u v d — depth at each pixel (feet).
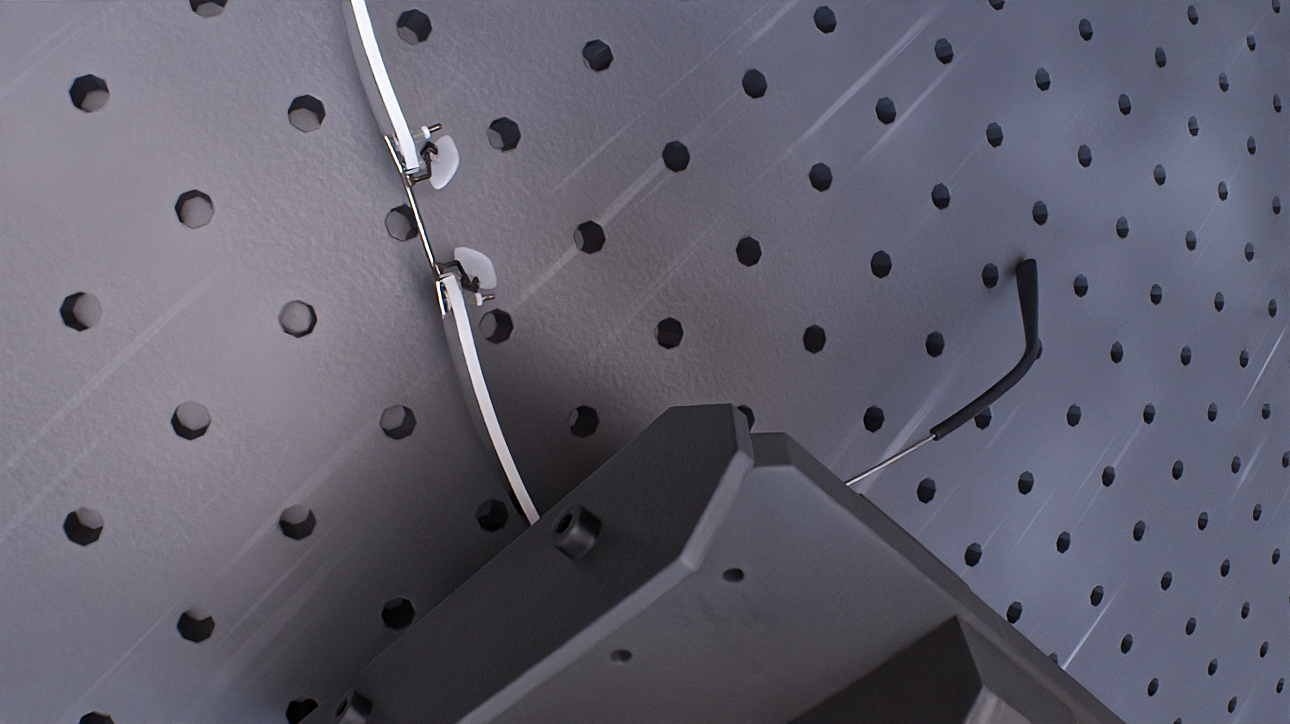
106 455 0.449
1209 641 0.918
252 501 0.485
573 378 0.568
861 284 0.664
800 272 0.639
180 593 0.470
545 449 0.562
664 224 0.589
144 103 0.447
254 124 0.473
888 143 0.668
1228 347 0.892
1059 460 0.776
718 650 0.283
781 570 0.266
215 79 0.462
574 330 0.566
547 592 0.262
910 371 0.690
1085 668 0.817
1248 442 0.923
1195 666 0.909
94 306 0.475
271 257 0.483
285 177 0.483
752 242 0.630
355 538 0.513
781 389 0.638
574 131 0.557
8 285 0.422
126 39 0.440
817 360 0.650
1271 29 0.910
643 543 0.239
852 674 0.292
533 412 0.557
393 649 0.326
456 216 0.528
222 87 0.464
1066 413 0.776
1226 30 0.868
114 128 0.441
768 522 0.256
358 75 0.497
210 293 0.469
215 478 0.476
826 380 0.655
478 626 0.283
